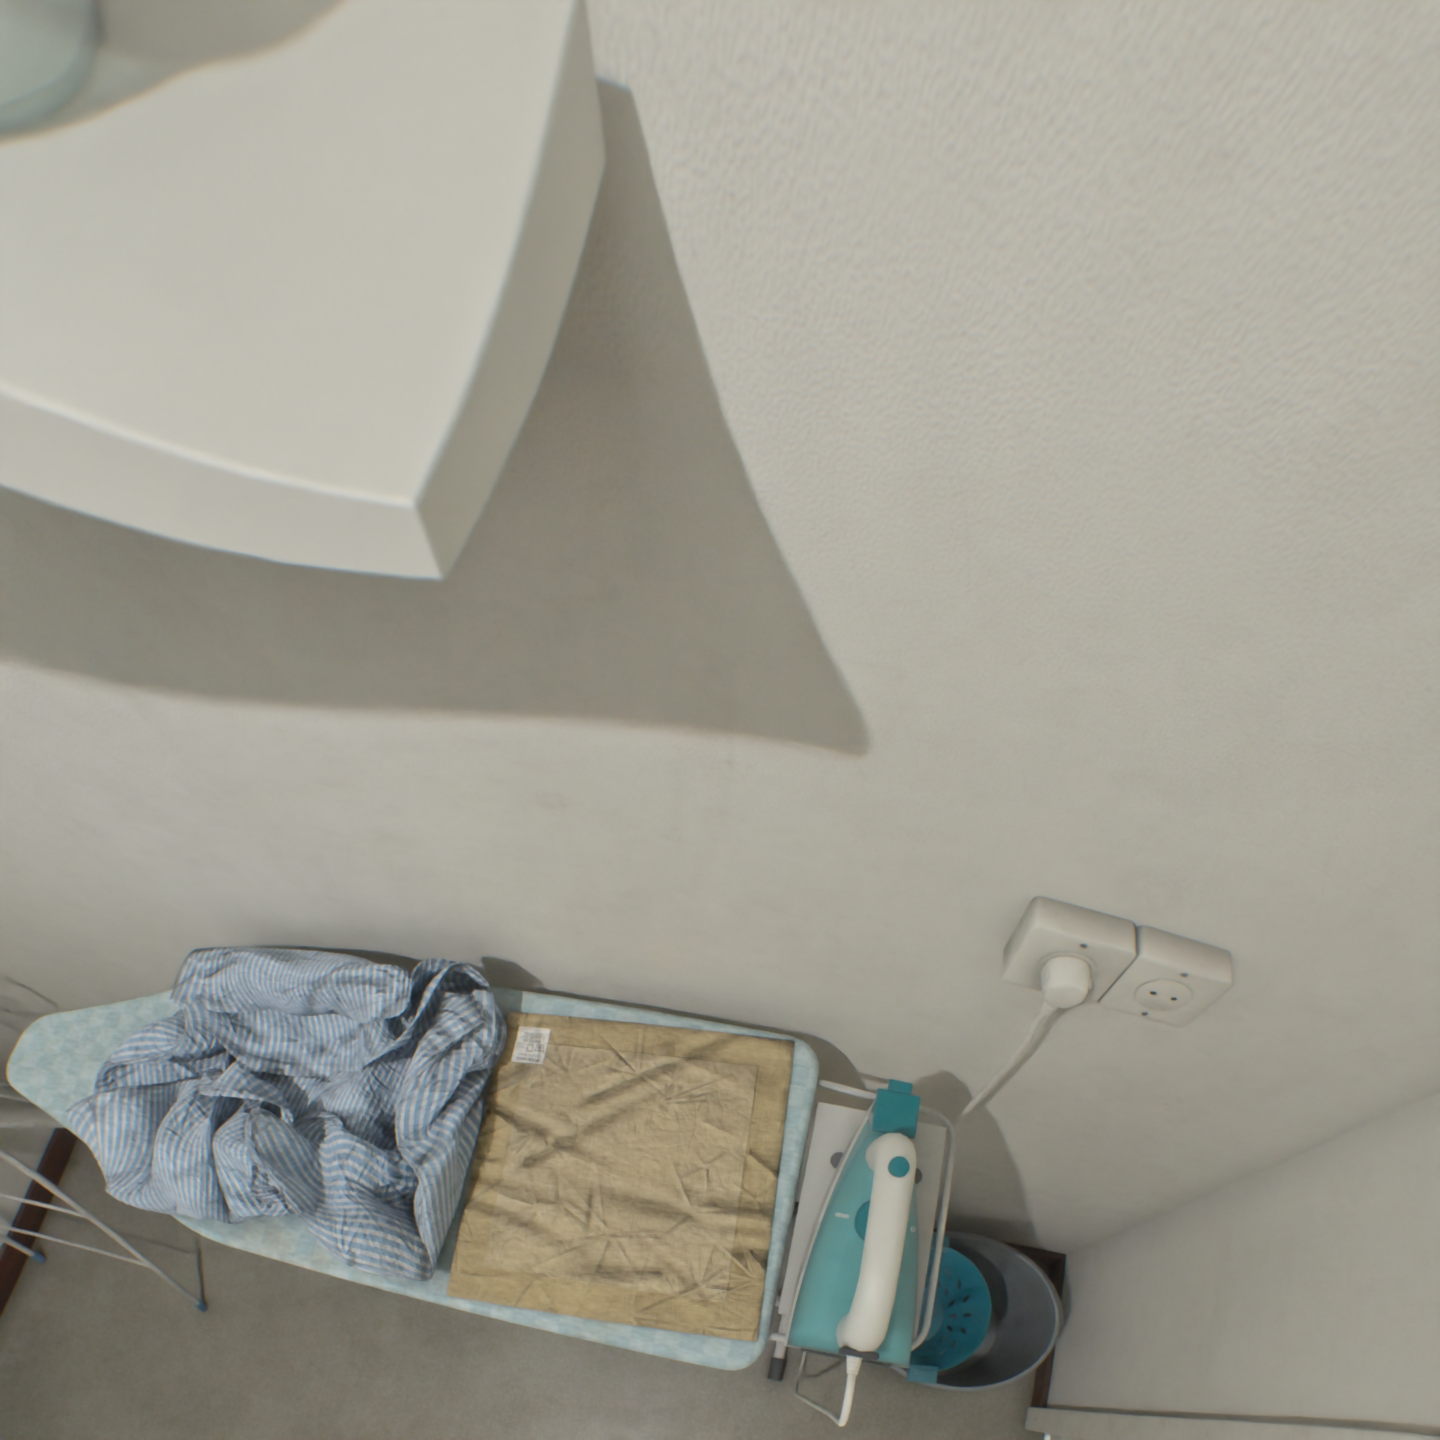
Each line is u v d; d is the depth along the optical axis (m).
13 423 0.151
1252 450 0.233
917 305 0.217
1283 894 0.427
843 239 0.210
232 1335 1.527
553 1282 0.695
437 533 0.152
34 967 1.022
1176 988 0.521
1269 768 0.343
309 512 0.148
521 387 0.172
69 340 0.150
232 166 0.165
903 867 0.514
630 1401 1.515
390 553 0.154
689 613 0.337
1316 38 0.184
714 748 0.435
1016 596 0.293
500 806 0.520
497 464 0.168
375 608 0.354
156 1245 1.575
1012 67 0.188
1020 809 0.430
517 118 0.173
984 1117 0.932
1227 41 0.184
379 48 0.176
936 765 0.412
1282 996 0.532
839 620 0.327
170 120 0.166
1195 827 0.399
